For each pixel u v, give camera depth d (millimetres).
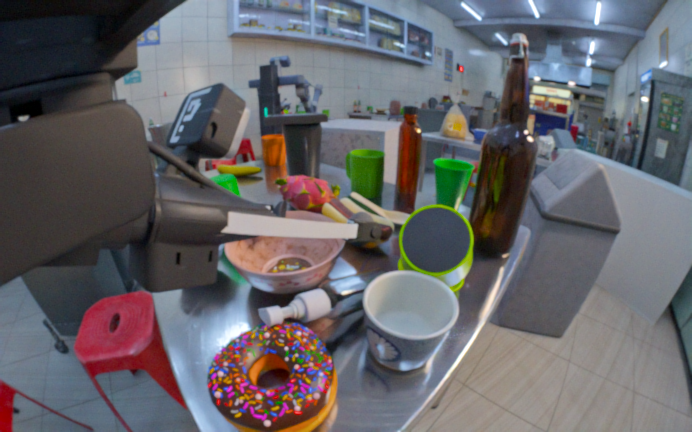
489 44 7188
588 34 3651
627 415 392
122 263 979
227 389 138
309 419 136
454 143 1490
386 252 385
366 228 261
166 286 124
